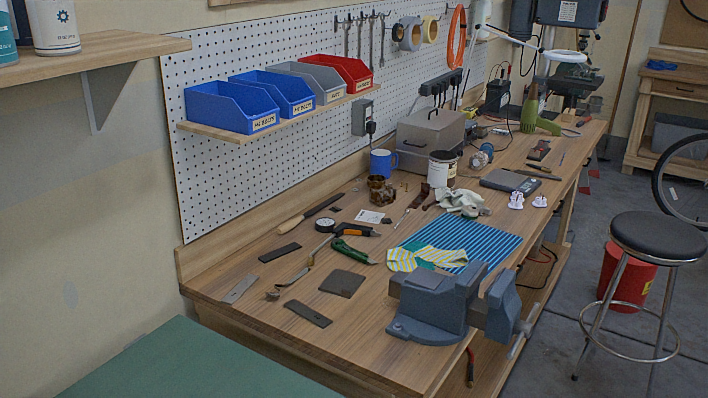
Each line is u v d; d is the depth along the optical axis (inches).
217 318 54.74
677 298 115.07
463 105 111.32
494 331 44.70
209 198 54.42
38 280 41.58
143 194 48.39
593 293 116.43
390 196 71.76
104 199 45.01
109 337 48.97
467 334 48.21
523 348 100.21
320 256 59.77
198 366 44.75
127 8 42.38
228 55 51.74
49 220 41.18
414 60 86.40
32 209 39.79
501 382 83.71
